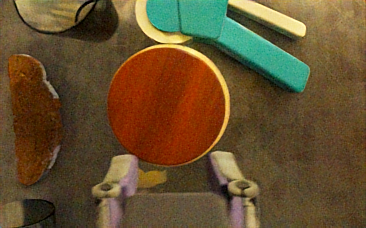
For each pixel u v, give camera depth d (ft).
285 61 0.980
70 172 1.238
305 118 0.998
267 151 1.013
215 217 0.169
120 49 1.321
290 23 1.021
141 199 0.204
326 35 1.048
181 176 1.092
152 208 0.190
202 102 0.794
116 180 0.427
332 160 0.930
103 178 1.187
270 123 1.038
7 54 1.500
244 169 1.023
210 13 1.104
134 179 0.469
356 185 0.889
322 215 0.897
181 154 0.772
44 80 1.341
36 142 1.284
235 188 0.353
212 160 0.455
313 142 0.967
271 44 1.017
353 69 0.983
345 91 0.974
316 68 1.031
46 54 1.430
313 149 0.960
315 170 0.940
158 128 0.813
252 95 1.090
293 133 0.999
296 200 0.934
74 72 1.361
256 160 1.017
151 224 0.172
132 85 0.872
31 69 1.382
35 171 1.250
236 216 0.300
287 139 1.000
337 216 0.884
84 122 1.283
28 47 1.472
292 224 0.918
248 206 0.315
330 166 0.927
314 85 1.018
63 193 1.220
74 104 1.320
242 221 0.290
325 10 1.072
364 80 0.962
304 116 1.001
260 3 1.172
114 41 1.340
